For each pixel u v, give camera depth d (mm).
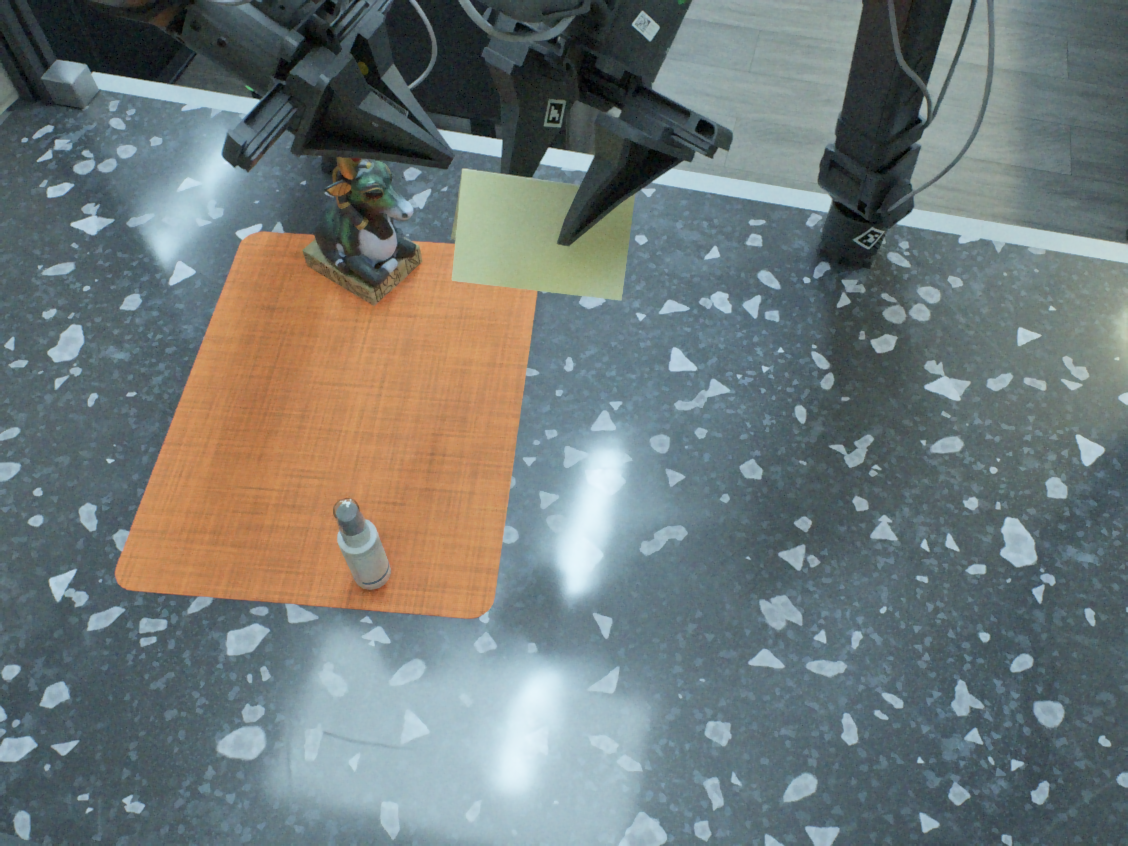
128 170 1027
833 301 924
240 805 666
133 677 716
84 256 956
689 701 706
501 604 749
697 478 813
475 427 841
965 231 980
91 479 812
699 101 2265
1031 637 734
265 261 951
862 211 876
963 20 2445
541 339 897
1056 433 839
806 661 723
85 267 948
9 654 726
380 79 510
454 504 798
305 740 690
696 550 775
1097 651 728
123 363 881
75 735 692
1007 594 754
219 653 727
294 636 734
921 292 930
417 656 726
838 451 828
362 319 909
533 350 890
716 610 746
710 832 656
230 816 662
